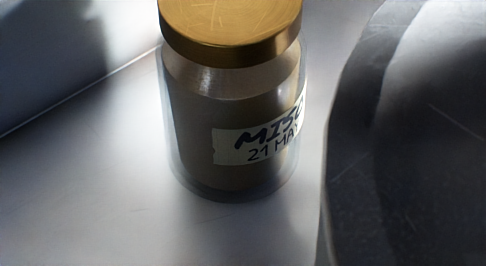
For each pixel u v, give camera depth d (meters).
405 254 0.238
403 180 0.250
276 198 0.562
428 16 0.289
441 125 0.257
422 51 0.278
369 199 0.250
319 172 0.574
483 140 0.249
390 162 0.255
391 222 0.244
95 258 0.537
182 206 0.559
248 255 0.538
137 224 0.551
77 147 0.586
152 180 0.570
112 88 0.615
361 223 0.246
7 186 0.568
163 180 0.570
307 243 0.543
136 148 0.585
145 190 0.566
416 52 0.279
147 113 0.602
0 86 0.564
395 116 0.264
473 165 0.246
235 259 0.536
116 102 0.608
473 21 0.281
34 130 0.594
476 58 0.269
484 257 0.231
